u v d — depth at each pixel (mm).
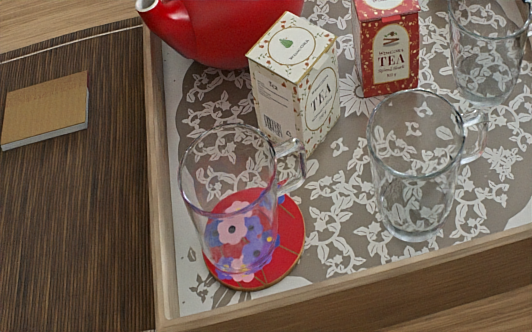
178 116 750
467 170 660
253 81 679
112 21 880
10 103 805
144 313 633
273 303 553
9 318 647
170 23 697
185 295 624
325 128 700
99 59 839
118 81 812
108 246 680
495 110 697
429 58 750
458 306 597
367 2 684
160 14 686
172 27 700
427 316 596
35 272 674
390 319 588
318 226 647
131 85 805
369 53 693
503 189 642
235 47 713
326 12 813
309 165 689
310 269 623
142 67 820
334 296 556
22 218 715
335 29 794
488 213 630
